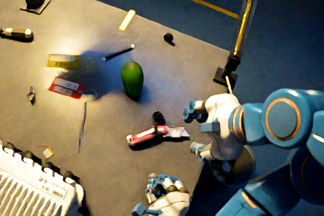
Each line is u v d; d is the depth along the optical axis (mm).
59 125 647
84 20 815
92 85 710
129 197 588
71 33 785
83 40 777
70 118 659
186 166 637
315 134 231
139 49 783
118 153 633
